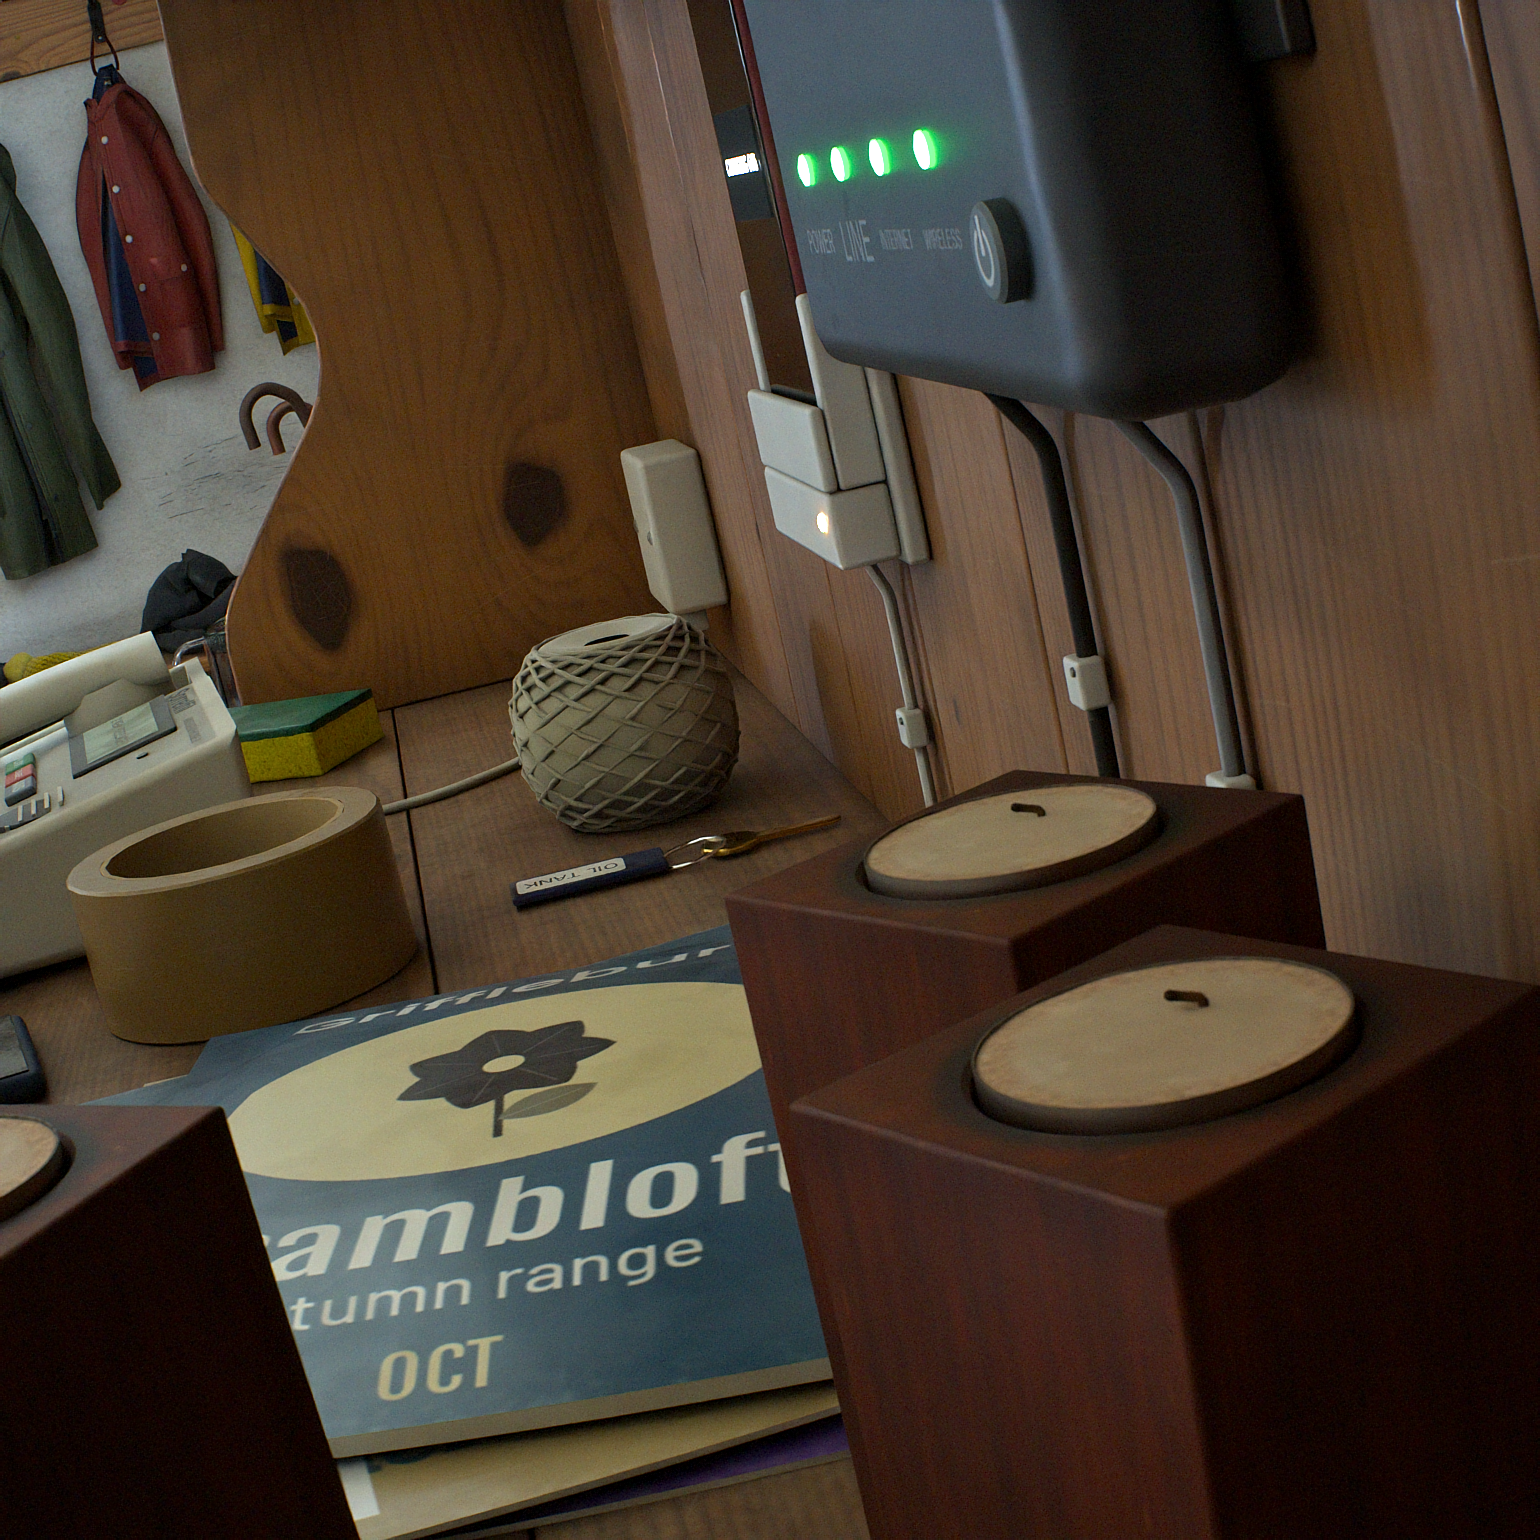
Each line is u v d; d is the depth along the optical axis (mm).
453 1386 429
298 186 1104
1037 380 353
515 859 844
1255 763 415
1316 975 251
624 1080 542
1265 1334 218
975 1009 297
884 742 760
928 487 609
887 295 431
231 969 707
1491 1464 241
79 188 4316
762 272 657
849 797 830
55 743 970
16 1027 736
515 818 901
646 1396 419
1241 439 378
